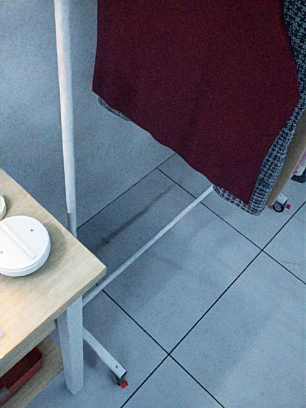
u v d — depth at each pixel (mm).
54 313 687
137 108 1048
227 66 792
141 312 1587
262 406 1439
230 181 965
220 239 1814
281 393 1471
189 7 778
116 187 1812
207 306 1629
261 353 1545
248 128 839
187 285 1672
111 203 1863
